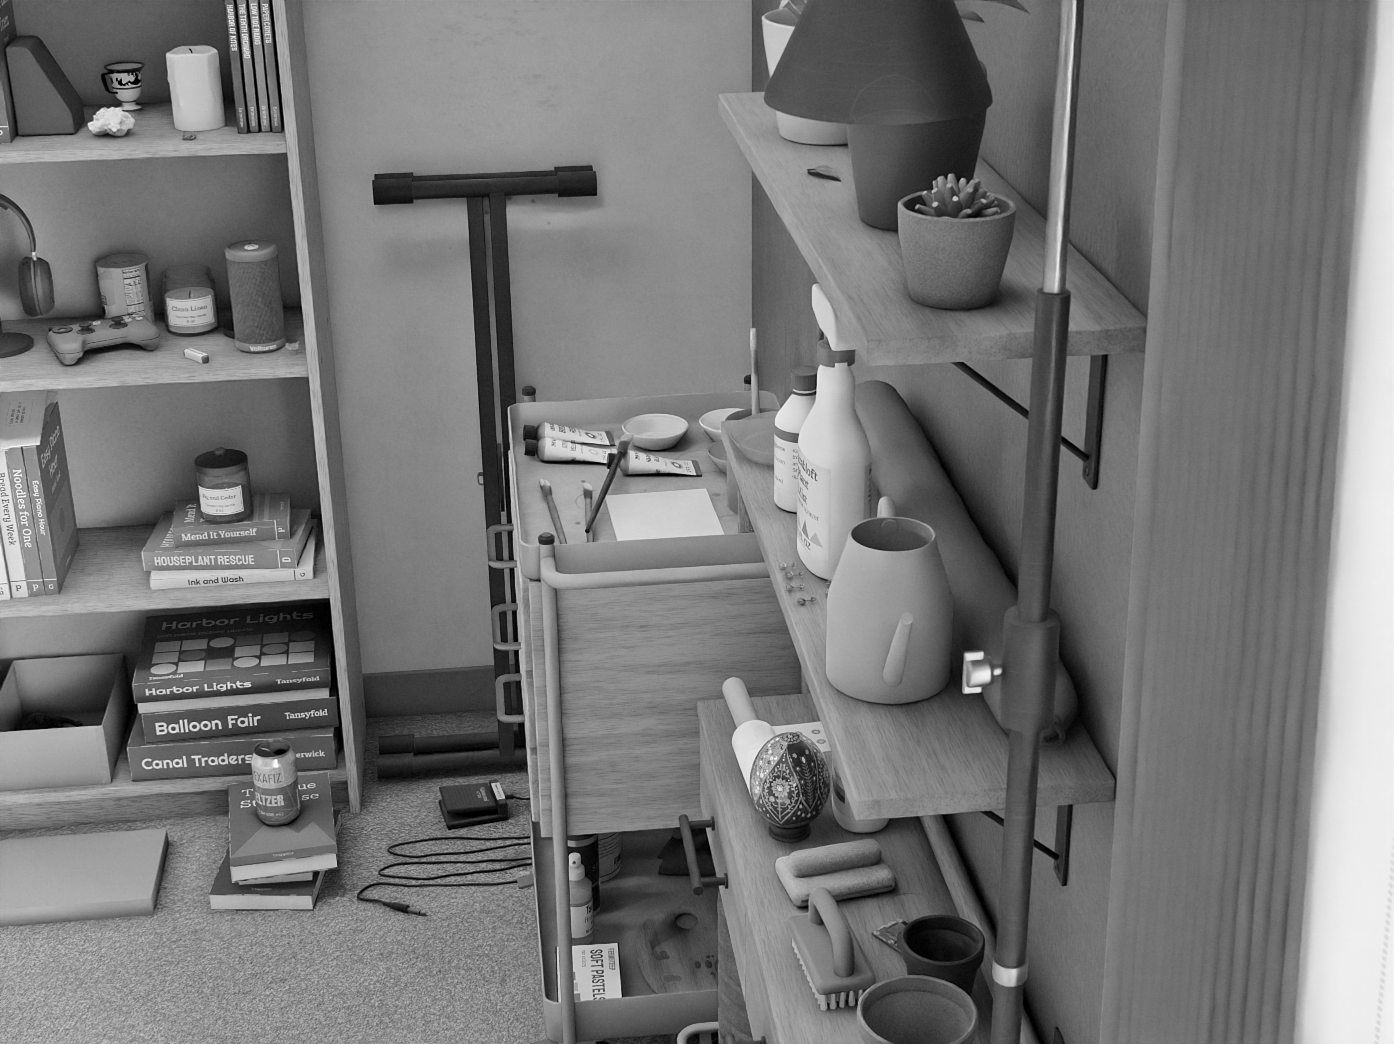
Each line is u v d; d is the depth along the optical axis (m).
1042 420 1.116
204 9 2.948
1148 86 1.310
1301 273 0.904
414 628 3.426
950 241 1.322
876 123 1.106
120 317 2.954
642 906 2.793
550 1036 2.527
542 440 2.566
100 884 2.969
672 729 2.363
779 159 1.738
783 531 1.866
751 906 1.898
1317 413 0.902
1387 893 0.950
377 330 3.204
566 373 3.273
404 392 3.252
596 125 3.114
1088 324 1.321
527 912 2.945
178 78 2.788
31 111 2.782
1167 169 1.048
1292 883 0.986
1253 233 0.941
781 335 2.962
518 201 3.147
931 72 1.110
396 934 2.898
